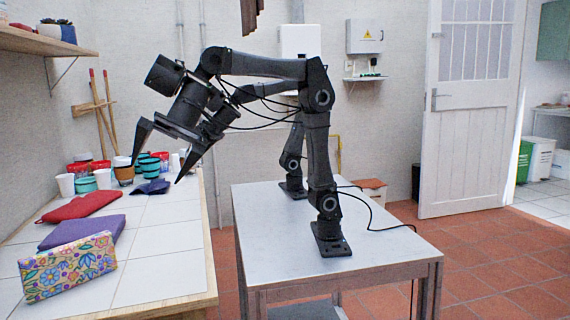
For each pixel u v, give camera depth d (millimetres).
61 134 1540
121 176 1446
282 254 822
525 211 2810
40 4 1434
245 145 2689
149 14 2324
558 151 3697
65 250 729
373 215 1023
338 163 2882
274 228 964
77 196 1295
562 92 3837
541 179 3470
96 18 2246
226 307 1795
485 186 2837
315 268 756
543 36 3526
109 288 745
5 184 1052
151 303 693
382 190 2835
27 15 1305
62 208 1155
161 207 1216
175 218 1114
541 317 1610
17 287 759
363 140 2953
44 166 1337
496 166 2820
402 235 890
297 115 1214
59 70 1585
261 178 2780
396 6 2780
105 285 757
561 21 3334
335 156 2914
